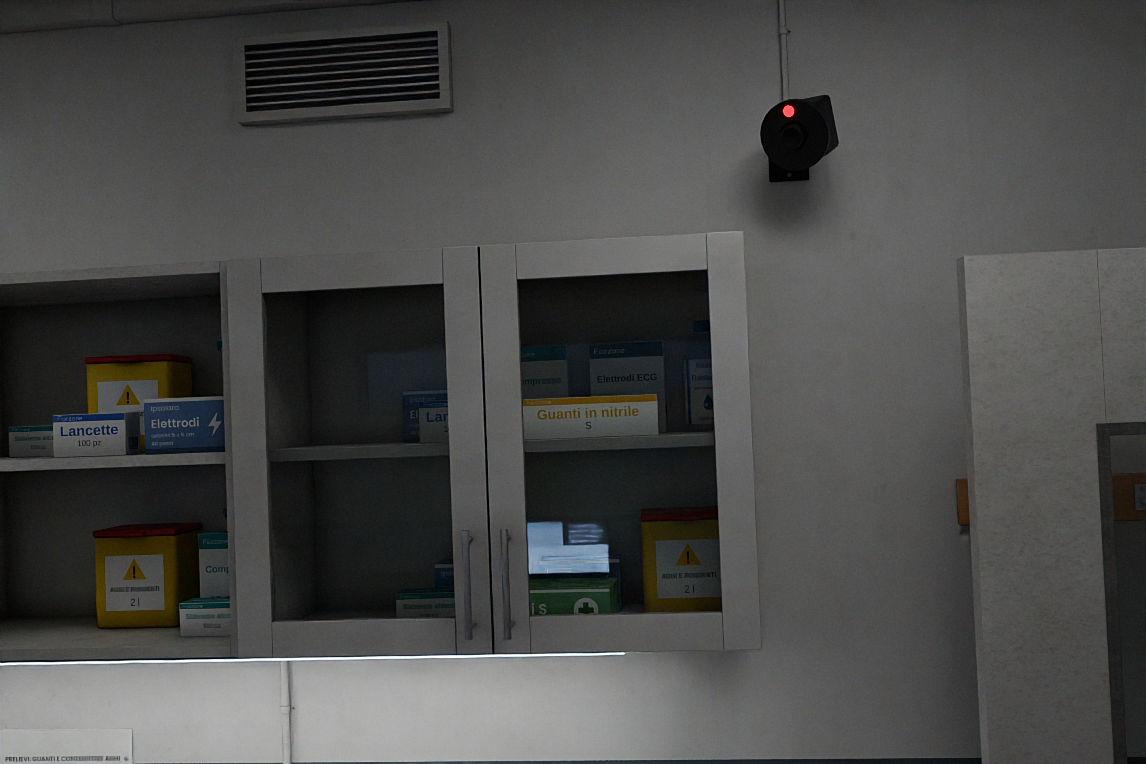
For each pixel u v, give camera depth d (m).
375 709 2.066
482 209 2.070
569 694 2.029
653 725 2.011
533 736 2.034
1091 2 1.964
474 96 2.077
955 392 1.971
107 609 1.957
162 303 2.116
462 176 2.075
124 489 2.114
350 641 1.728
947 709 1.958
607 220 2.044
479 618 1.707
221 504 2.093
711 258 1.684
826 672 1.982
